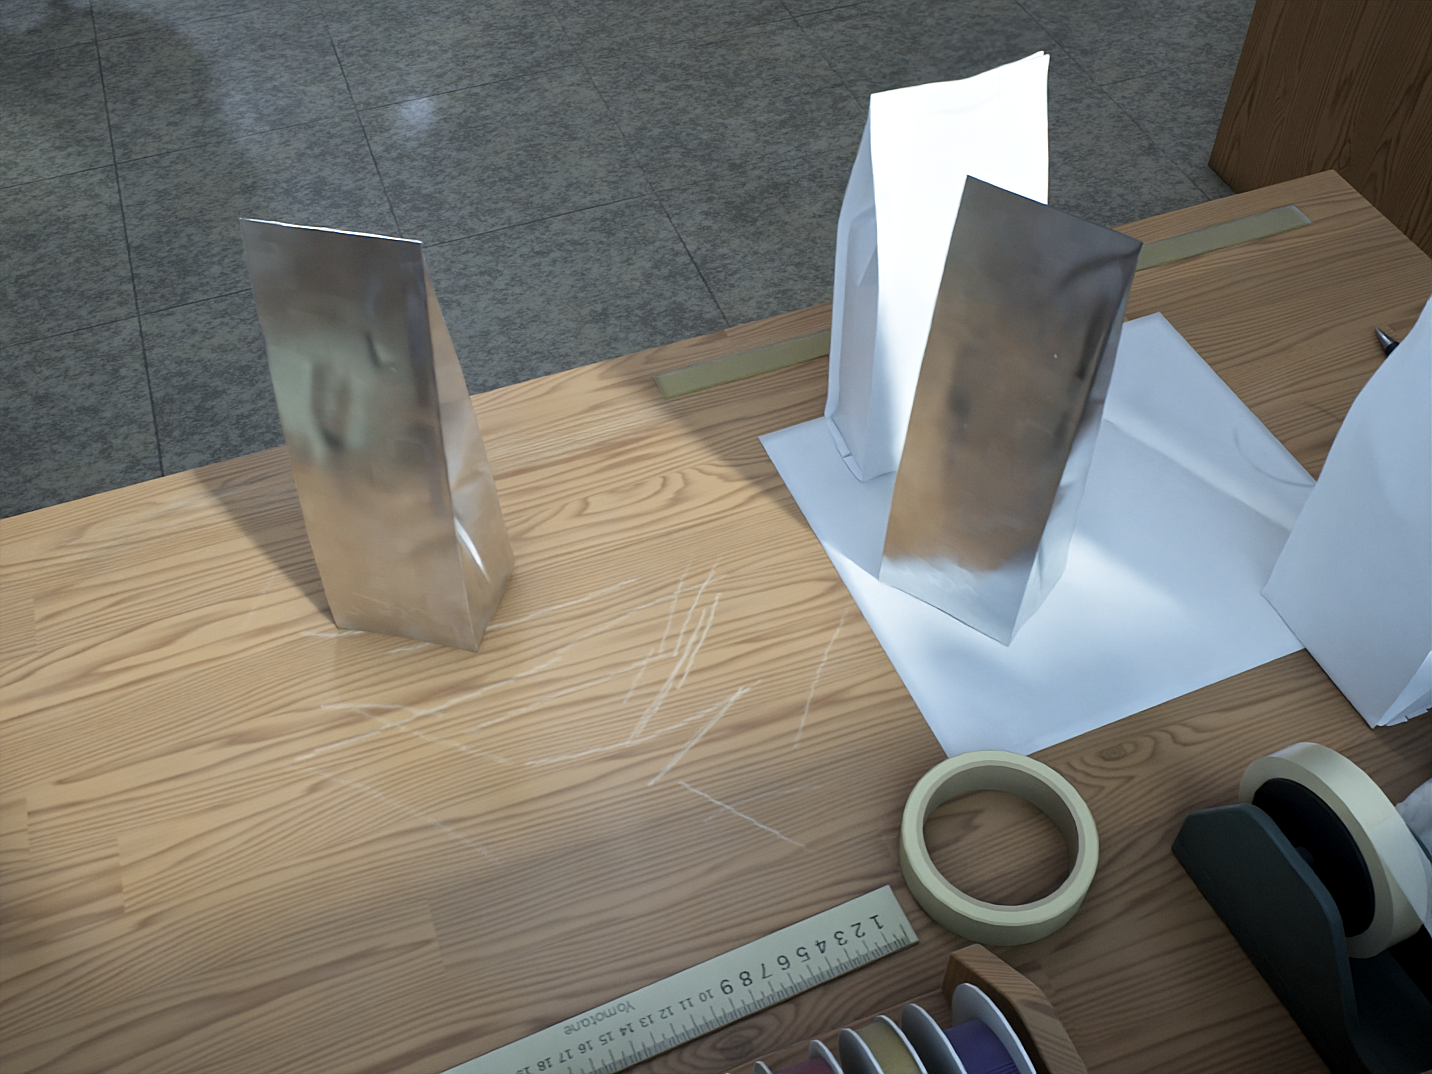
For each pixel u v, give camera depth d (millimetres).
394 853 710
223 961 675
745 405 910
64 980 671
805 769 737
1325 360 927
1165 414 898
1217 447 879
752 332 955
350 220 2462
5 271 2390
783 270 2353
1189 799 722
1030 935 665
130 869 707
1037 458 685
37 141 2633
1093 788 727
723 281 2338
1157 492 856
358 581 757
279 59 2798
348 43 2831
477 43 2822
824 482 866
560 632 797
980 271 647
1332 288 973
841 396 873
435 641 788
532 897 694
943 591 783
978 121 715
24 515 861
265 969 673
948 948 673
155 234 2447
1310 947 614
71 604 816
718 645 789
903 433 844
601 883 698
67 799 734
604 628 798
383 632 793
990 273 644
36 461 2103
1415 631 692
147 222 2469
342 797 731
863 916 681
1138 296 971
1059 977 663
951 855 704
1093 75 2708
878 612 801
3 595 821
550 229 2435
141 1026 656
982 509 725
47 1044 651
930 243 745
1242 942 666
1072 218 607
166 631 802
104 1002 664
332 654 790
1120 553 826
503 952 676
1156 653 780
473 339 2258
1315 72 2190
